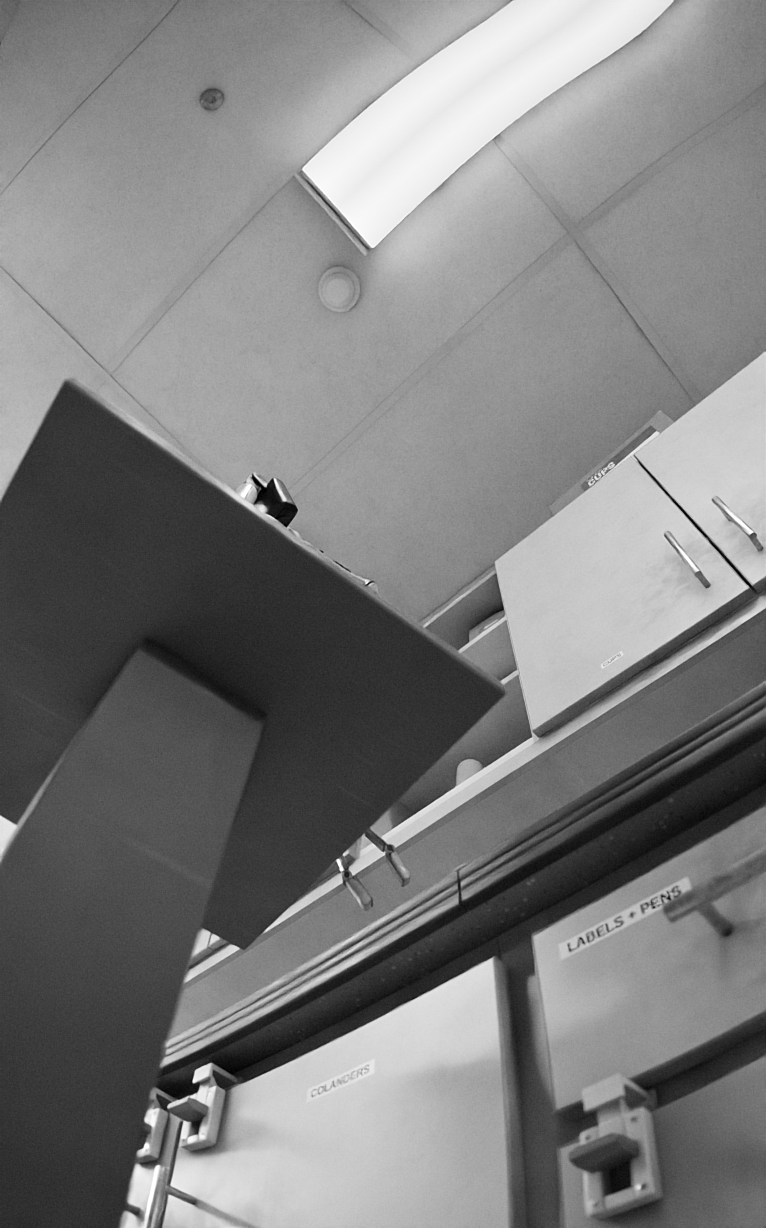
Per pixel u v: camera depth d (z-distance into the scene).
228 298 2.052
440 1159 0.467
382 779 0.551
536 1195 0.413
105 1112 0.269
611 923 0.517
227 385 2.162
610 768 1.259
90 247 1.996
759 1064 0.365
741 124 1.743
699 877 0.492
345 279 1.977
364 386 2.146
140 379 2.165
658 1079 0.419
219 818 0.428
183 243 1.989
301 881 0.603
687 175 1.839
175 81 1.772
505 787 1.288
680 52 1.666
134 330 2.101
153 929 0.351
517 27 1.613
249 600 0.486
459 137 1.773
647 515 1.468
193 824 0.413
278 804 0.566
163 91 1.786
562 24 1.599
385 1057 0.577
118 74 1.753
